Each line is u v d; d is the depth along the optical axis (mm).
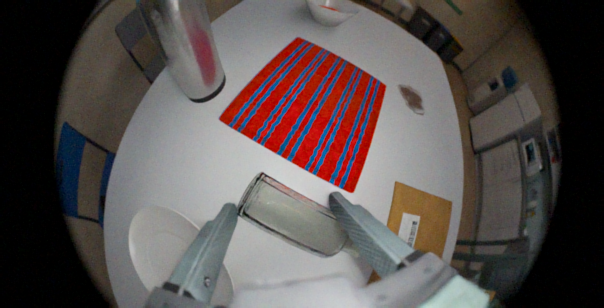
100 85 267
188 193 171
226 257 157
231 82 234
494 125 1112
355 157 232
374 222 101
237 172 196
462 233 1064
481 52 1551
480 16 905
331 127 239
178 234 143
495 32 856
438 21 1624
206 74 169
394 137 266
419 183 249
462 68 2263
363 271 183
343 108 255
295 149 217
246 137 212
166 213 141
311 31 316
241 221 178
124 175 142
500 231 610
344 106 257
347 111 255
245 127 212
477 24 1119
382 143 255
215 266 74
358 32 360
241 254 163
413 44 439
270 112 227
